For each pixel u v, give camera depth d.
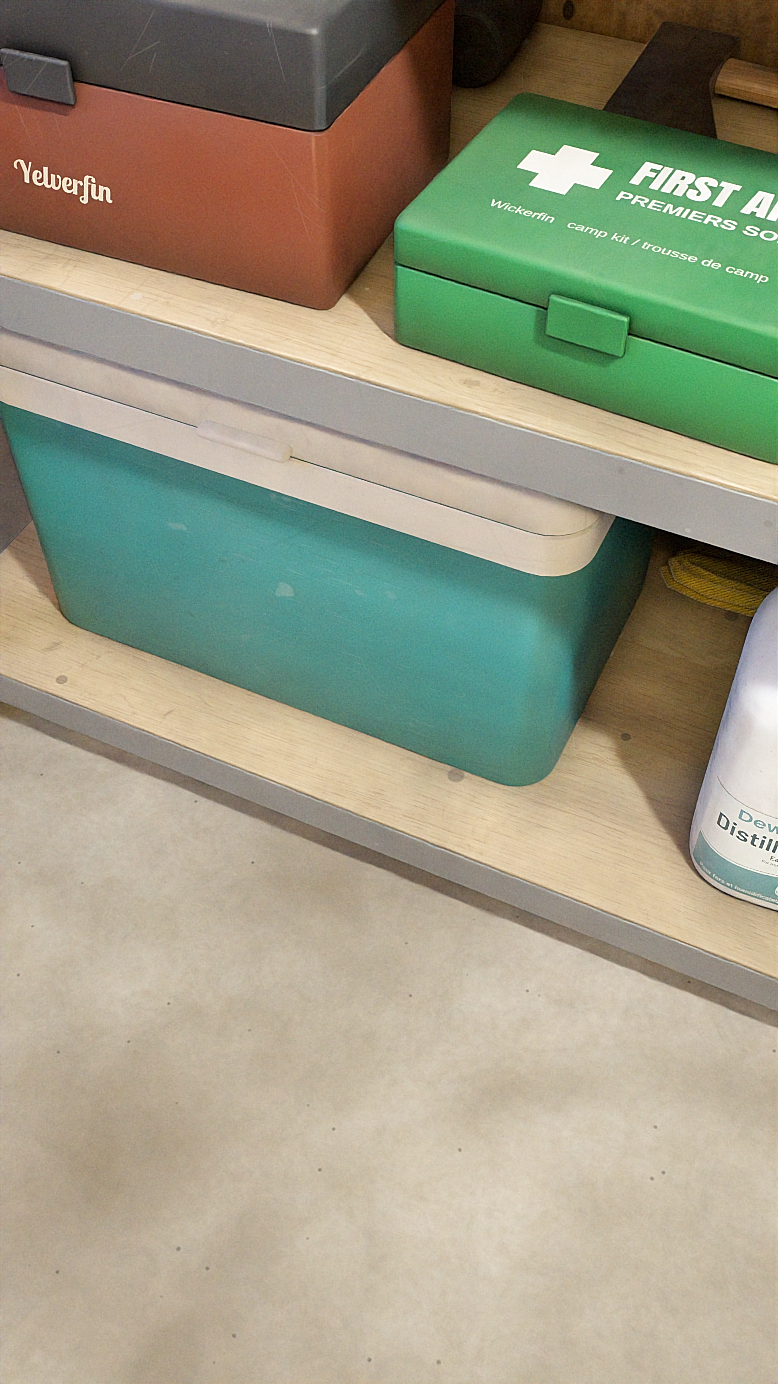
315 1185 1.005
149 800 1.228
